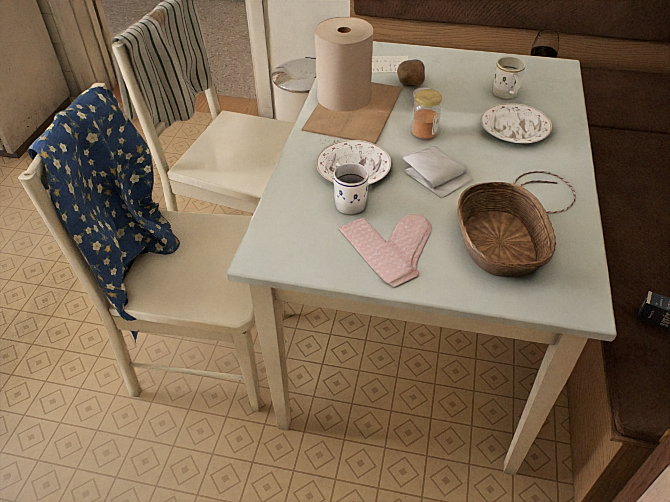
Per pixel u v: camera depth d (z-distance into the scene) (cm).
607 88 232.6
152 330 164.1
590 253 130.9
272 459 177.2
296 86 249.2
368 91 169.9
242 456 177.9
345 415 186.9
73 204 138.1
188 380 196.2
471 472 173.9
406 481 172.2
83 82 308.6
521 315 119.2
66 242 141.6
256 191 191.3
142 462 176.9
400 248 131.8
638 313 155.5
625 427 134.4
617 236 176.0
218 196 199.2
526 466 175.0
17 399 191.8
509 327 128.4
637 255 170.5
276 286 127.2
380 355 202.3
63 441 181.7
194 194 202.8
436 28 248.8
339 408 188.6
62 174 135.2
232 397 191.7
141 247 169.0
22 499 169.6
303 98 251.4
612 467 145.8
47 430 184.2
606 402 143.6
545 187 146.6
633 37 231.3
